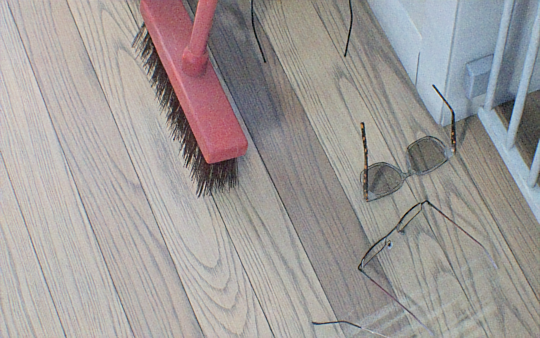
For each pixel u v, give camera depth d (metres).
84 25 1.845
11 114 1.778
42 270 1.666
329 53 1.804
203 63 1.642
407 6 1.691
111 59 1.815
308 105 1.766
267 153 1.732
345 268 1.648
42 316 1.633
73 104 1.782
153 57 1.746
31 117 1.775
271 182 1.711
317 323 1.609
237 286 1.642
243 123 1.756
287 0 1.851
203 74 1.667
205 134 1.616
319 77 1.786
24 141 1.757
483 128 1.737
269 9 1.844
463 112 1.730
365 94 1.770
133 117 1.768
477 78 1.611
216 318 1.622
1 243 1.684
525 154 1.716
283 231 1.676
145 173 1.725
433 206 1.660
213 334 1.612
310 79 1.785
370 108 1.759
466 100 1.703
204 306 1.631
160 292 1.642
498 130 1.641
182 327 1.618
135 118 1.767
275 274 1.648
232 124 1.632
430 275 1.638
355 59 1.798
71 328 1.623
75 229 1.690
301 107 1.764
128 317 1.628
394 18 1.744
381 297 1.627
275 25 1.831
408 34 1.713
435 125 1.743
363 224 1.677
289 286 1.639
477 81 1.618
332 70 1.791
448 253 1.652
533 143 1.723
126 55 1.817
